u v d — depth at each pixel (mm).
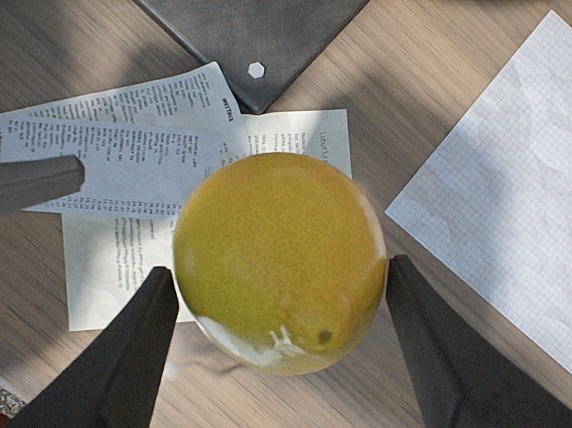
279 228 77
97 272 275
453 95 300
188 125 281
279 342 73
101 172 275
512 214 302
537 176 304
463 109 300
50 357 274
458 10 301
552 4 307
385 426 293
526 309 302
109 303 276
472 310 299
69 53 277
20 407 1119
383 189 294
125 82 280
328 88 292
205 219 85
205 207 88
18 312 272
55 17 276
